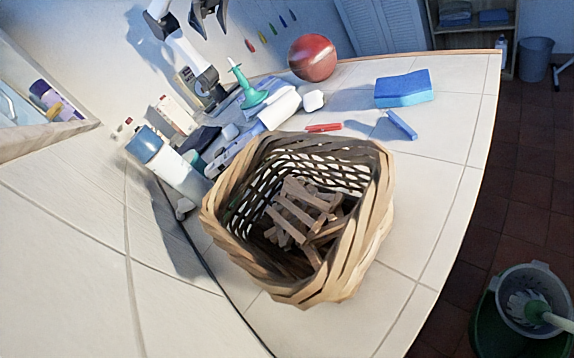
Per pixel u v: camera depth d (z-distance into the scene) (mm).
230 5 1069
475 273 739
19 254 79
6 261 70
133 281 154
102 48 740
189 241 396
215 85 850
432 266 178
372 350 158
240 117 674
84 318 86
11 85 438
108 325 95
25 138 145
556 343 353
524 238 690
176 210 479
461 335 630
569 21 804
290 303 138
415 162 259
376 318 175
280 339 204
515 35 933
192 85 942
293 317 215
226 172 291
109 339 87
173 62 977
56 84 589
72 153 263
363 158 203
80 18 639
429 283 170
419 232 205
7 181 107
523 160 867
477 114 246
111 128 863
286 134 269
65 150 248
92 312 94
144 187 486
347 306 196
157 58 919
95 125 584
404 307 169
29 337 54
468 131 240
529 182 795
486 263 734
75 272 108
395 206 239
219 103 876
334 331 186
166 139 956
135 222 268
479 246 793
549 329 357
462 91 284
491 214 836
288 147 285
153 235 282
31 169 145
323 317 200
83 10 636
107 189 279
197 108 1131
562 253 565
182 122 836
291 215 273
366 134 338
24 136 145
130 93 883
